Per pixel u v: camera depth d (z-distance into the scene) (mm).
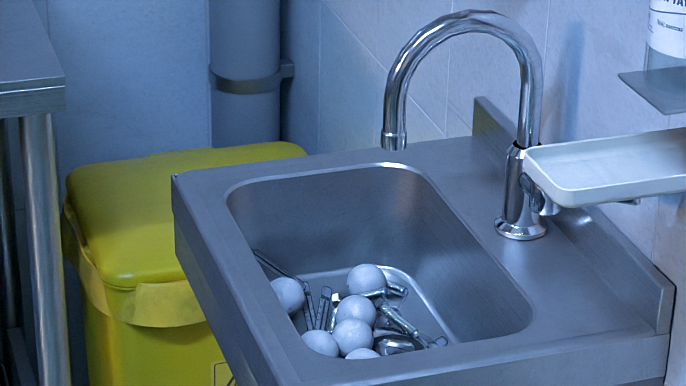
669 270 1427
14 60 1848
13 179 2560
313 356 1390
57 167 2576
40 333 2003
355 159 1741
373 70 2155
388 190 1744
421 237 1728
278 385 1355
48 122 1879
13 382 2635
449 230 1654
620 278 1489
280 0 2560
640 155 1296
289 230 1729
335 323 1646
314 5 2382
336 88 2328
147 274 2061
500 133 1720
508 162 1565
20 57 1856
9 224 2506
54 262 1959
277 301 1471
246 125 2501
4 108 1805
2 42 1896
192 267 1662
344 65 2277
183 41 2548
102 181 2257
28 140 1880
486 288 1572
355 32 2209
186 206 1642
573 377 1424
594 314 1462
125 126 2582
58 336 2007
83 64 2511
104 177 2266
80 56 2504
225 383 2184
